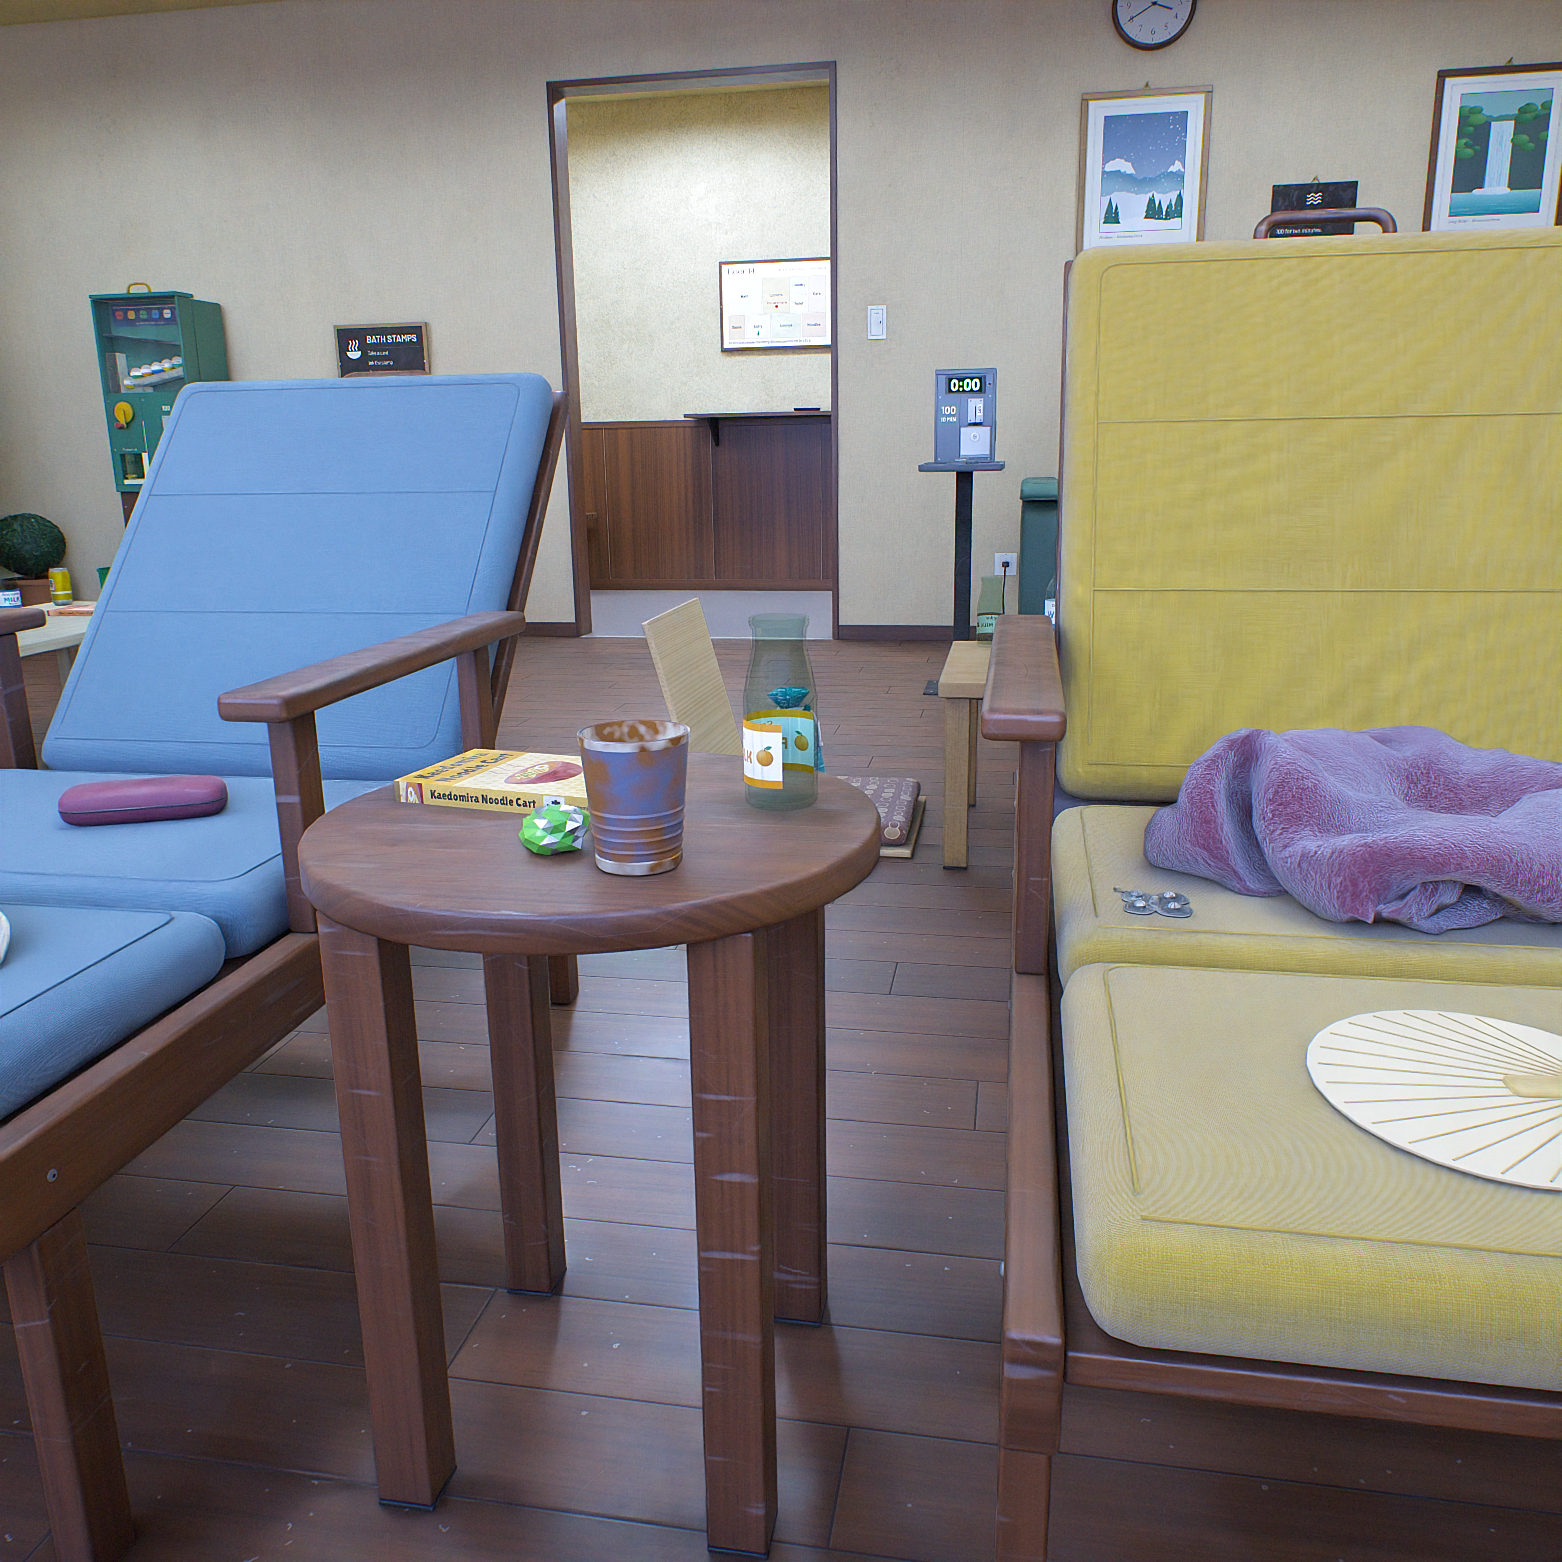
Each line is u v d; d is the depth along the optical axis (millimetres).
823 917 1095
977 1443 1018
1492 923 988
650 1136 1479
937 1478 984
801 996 1079
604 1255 1263
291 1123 1522
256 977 1070
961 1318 1163
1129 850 1178
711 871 826
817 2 4646
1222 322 1420
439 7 4891
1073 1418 1042
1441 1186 653
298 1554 926
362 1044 872
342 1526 950
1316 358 1396
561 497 5264
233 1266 1256
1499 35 4289
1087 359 1443
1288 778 1033
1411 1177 662
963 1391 1074
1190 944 970
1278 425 1393
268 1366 1118
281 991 1104
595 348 6832
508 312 5122
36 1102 898
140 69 5160
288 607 1675
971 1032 1725
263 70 5070
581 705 3956
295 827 1136
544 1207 1179
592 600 6662
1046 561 3660
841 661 4669
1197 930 982
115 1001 956
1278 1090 752
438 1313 959
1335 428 1382
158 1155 1457
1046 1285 661
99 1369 894
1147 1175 668
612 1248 1274
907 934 2072
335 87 5035
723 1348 877
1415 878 944
